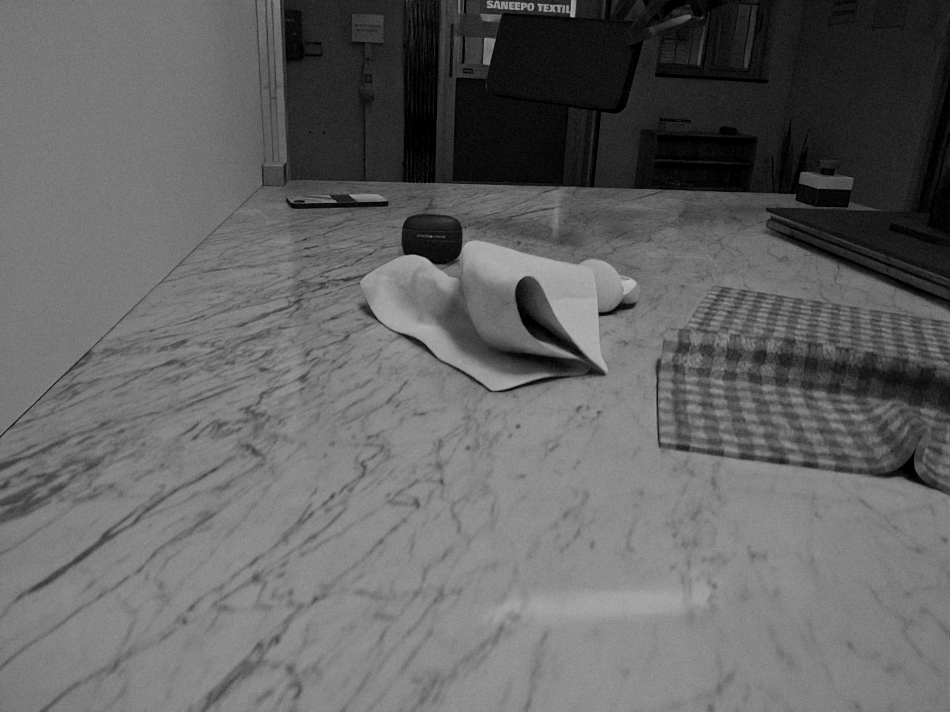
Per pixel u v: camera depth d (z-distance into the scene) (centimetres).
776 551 31.1
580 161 550.7
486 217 103.1
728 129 520.1
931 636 26.4
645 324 60.1
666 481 36.3
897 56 427.8
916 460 36.8
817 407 44.7
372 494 34.1
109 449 36.9
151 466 35.5
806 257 87.8
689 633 26.2
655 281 73.5
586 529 32.1
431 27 488.1
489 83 78.2
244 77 106.1
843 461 38.2
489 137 542.1
